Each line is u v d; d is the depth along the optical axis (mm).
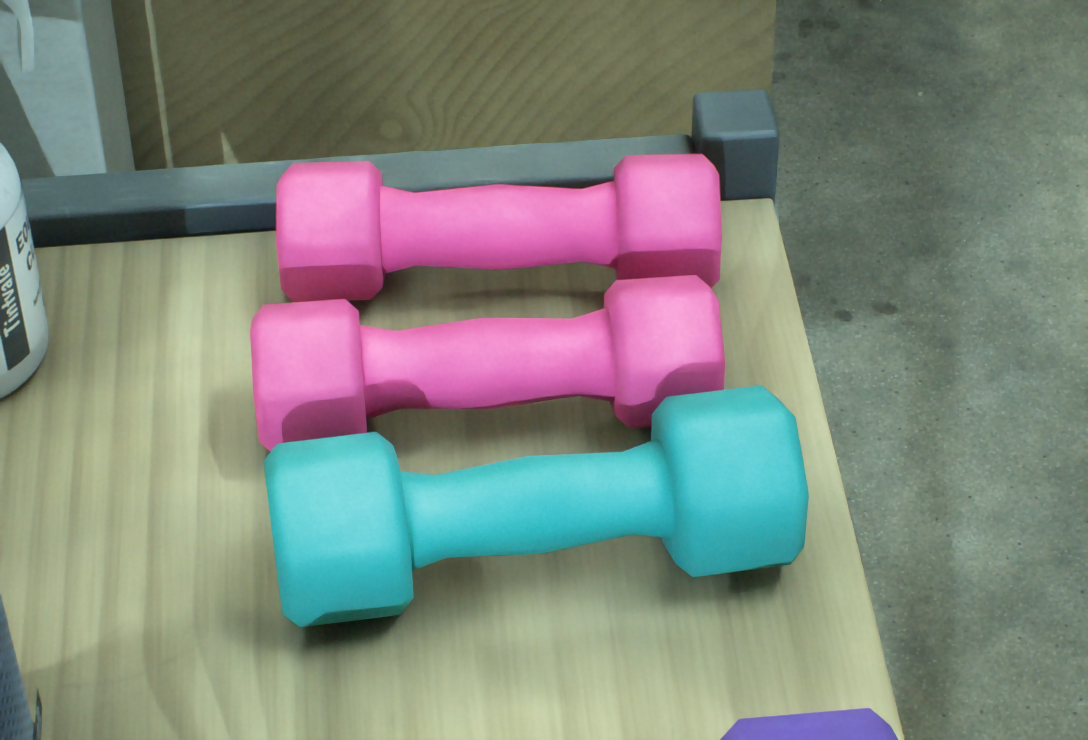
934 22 2456
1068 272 2187
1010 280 2180
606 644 818
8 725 721
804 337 923
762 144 964
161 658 815
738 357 915
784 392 902
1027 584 1927
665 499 811
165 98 1808
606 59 1821
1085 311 2150
